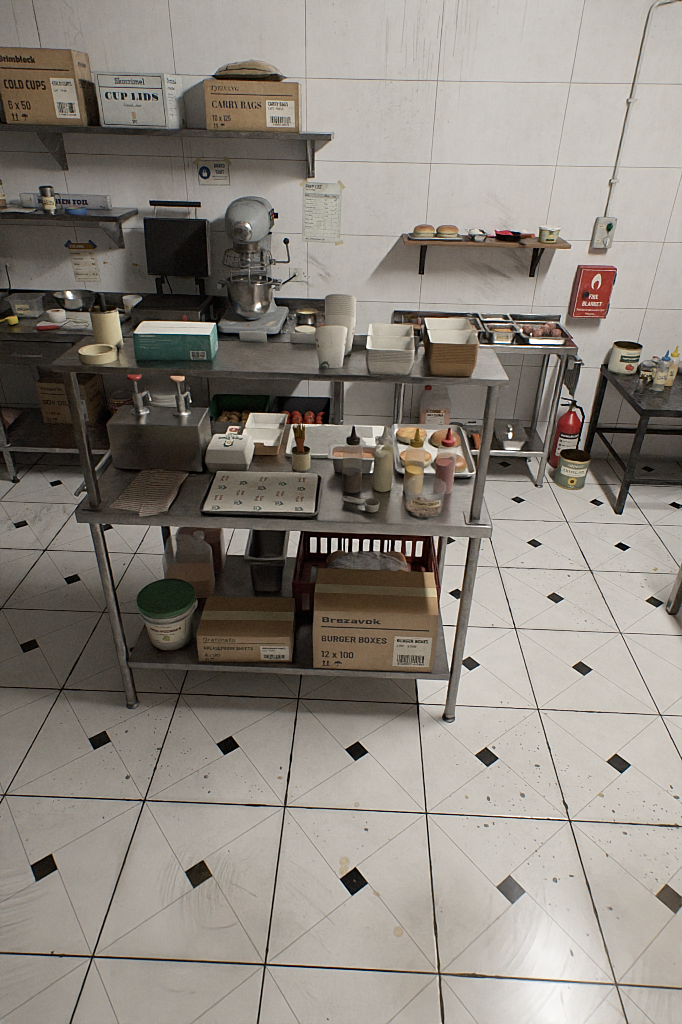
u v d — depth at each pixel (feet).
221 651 7.488
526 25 10.271
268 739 7.615
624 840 6.654
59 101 10.256
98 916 5.938
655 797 7.079
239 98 10.115
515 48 10.423
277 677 8.447
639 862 6.464
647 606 9.829
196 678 8.407
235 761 7.352
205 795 6.984
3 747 7.463
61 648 8.828
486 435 5.974
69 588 9.925
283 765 7.318
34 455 13.658
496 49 10.438
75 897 6.075
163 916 5.945
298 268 12.237
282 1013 5.334
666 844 6.629
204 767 7.278
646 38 10.235
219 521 6.442
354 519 6.431
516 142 11.078
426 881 6.255
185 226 11.538
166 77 10.065
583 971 5.640
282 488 6.783
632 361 12.311
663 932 5.923
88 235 12.098
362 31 10.382
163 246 11.669
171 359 5.862
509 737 7.710
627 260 11.973
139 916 5.942
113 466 7.279
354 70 10.646
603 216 11.613
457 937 5.842
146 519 6.462
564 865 6.418
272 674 8.490
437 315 12.519
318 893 6.139
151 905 6.024
